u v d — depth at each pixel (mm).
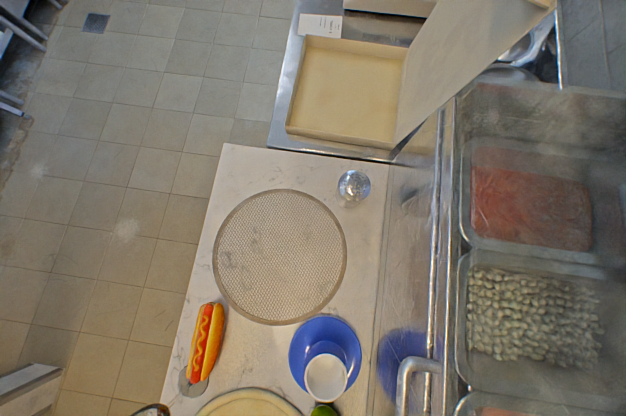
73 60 1593
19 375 1118
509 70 466
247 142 1463
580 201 310
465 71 300
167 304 1273
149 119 1499
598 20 406
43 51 1596
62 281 1301
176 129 1484
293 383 425
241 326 445
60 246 1340
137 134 1479
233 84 1547
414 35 576
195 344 399
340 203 471
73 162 1443
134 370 1209
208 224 484
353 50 559
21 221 1371
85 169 1433
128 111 1512
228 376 428
